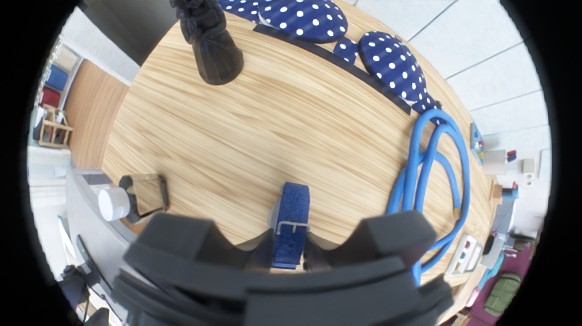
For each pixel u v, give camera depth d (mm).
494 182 235
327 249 59
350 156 170
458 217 182
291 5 144
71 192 122
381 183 174
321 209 164
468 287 237
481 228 228
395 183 177
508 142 136
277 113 163
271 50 165
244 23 163
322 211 164
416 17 137
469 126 217
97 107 727
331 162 167
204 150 152
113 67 134
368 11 183
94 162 716
